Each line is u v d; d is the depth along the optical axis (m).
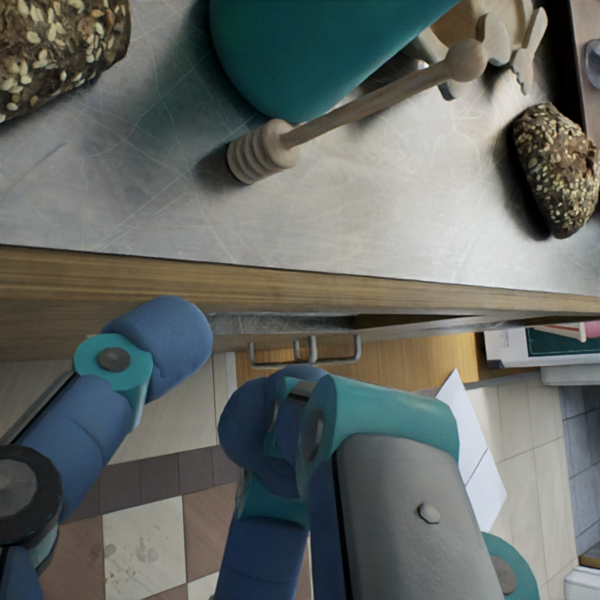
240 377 1.486
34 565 0.075
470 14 0.358
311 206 0.266
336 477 0.054
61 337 0.447
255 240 0.238
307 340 0.925
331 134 0.284
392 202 0.313
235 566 0.098
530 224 0.447
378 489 0.051
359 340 0.818
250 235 0.236
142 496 1.247
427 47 0.306
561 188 0.435
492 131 0.421
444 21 0.363
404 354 2.015
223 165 0.231
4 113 0.158
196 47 0.230
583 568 2.775
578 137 0.450
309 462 0.063
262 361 1.546
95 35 0.167
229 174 0.233
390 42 0.212
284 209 0.253
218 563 1.359
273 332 0.583
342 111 0.195
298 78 0.226
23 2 0.144
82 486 0.081
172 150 0.214
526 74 0.440
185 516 1.315
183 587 1.285
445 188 0.358
